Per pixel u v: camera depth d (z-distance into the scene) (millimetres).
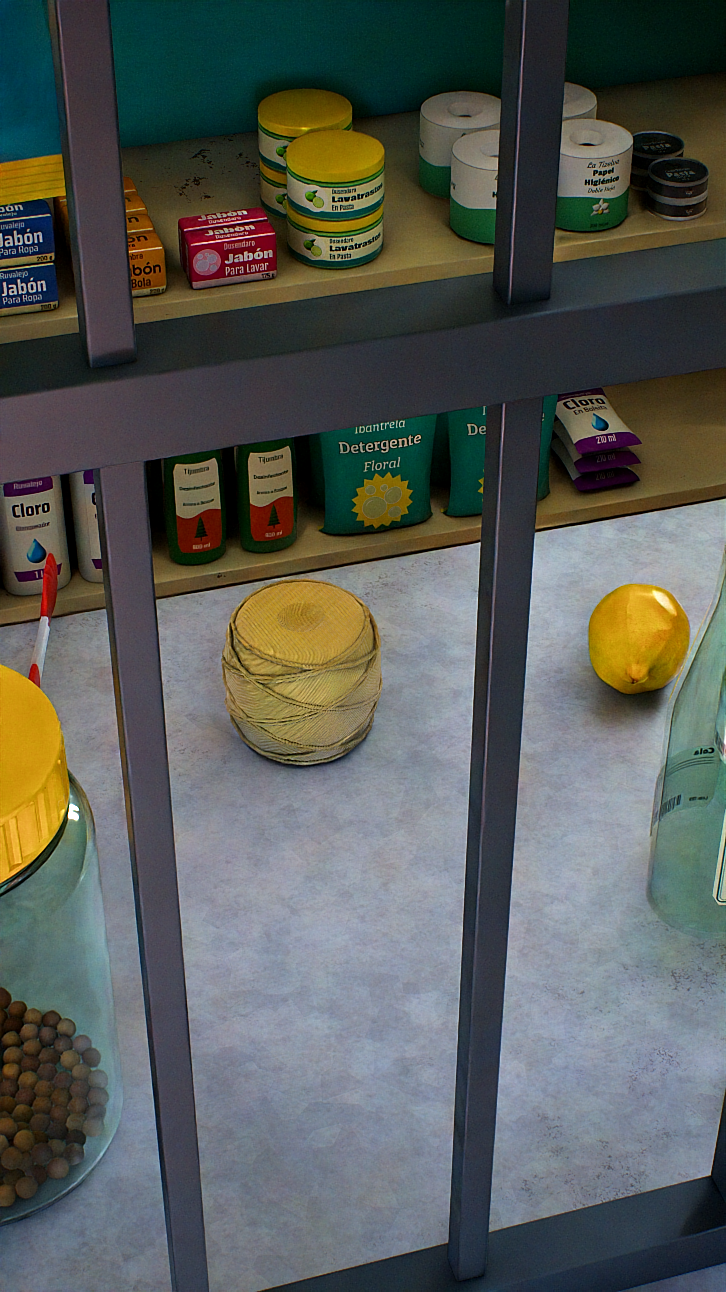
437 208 2437
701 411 2792
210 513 2472
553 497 2632
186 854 992
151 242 2240
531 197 498
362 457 2494
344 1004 918
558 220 2385
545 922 957
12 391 484
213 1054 896
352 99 2622
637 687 1062
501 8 2605
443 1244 790
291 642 1009
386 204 2446
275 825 1008
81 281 478
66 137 456
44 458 496
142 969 634
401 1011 915
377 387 511
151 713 563
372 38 2579
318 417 511
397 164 2530
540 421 541
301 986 926
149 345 500
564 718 1071
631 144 2353
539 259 510
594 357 525
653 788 1029
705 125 2617
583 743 1055
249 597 1041
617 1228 796
